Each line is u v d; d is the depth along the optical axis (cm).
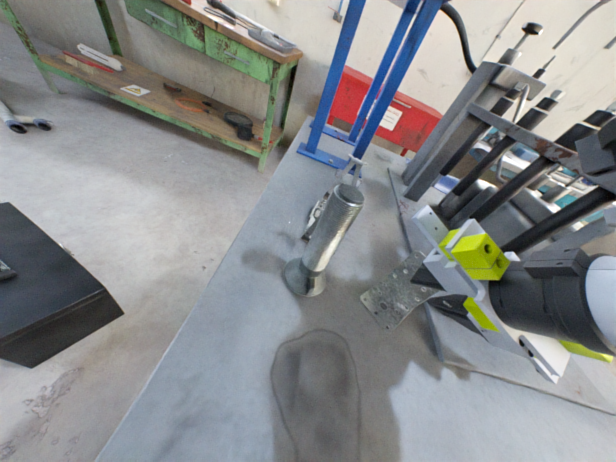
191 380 16.2
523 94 38.8
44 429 64.7
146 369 78.2
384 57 52.1
